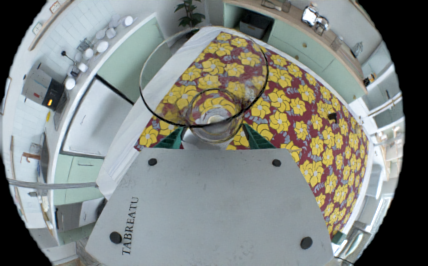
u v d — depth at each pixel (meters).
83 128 0.596
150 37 0.690
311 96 0.491
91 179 0.810
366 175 0.291
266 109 0.502
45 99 0.337
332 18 0.320
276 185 0.055
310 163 0.422
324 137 0.436
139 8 0.776
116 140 0.544
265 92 0.520
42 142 0.447
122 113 0.897
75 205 0.629
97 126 0.712
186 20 1.037
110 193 0.484
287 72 0.535
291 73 0.531
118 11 0.624
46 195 0.325
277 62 0.554
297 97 0.498
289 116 0.483
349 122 0.420
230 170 0.068
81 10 0.291
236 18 0.874
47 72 0.351
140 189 0.057
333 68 0.480
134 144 0.528
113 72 0.621
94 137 0.721
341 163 0.383
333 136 0.427
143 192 0.055
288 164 0.066
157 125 0.535
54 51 0.318
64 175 0.497
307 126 0.462
